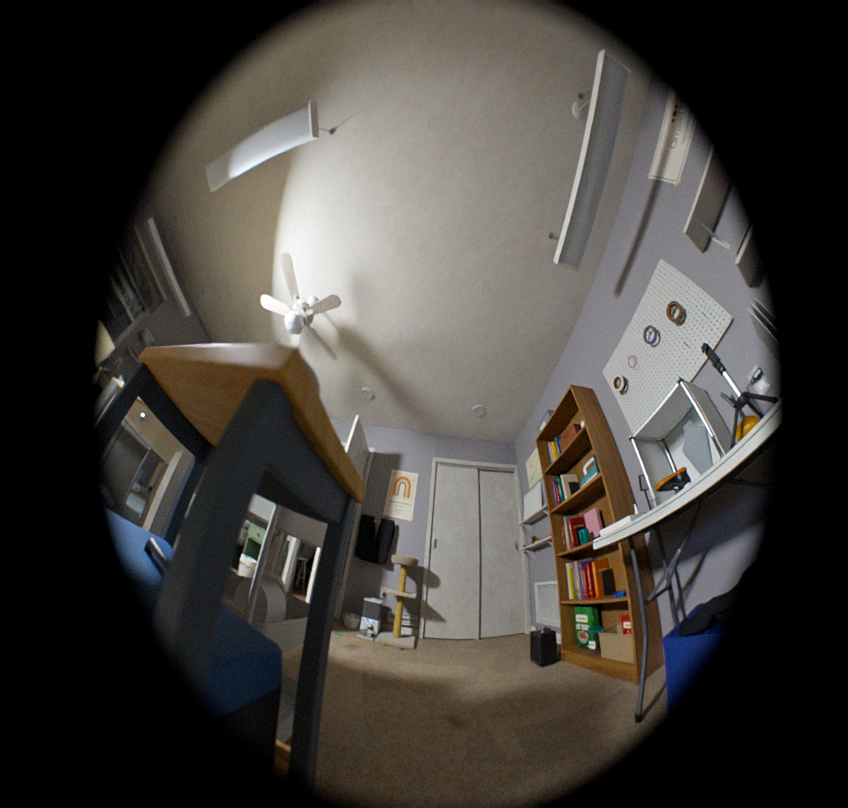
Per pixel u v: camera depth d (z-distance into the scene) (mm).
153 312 991
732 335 302
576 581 1083
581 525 1315
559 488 1566
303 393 156
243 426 104
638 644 414
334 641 1065
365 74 607
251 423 107
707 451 281
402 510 2524
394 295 1794
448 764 236
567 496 1438
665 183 495
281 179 1018
